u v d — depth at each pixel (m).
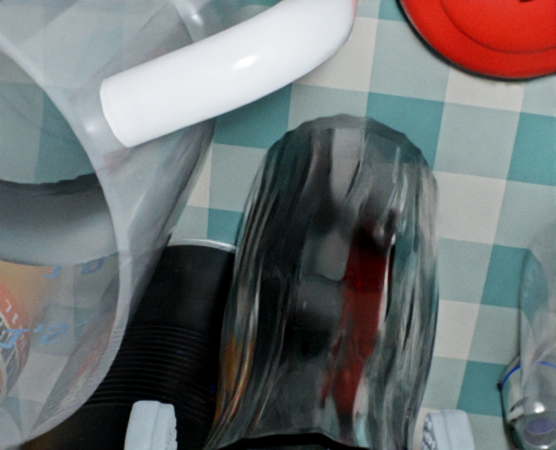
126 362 0.354
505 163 0.406
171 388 0.341
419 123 0.403
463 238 0.425
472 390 0.462
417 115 0.401
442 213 0.421
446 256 0.430
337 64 0.395
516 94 0.392
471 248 0.427
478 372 0.456
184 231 0.440
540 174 0.407
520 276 0.430
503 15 0.316
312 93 0.403
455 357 0.454
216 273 0.416
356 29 0.388
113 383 0.342
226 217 0.434
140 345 0.363
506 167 0.407
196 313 0.386
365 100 0.401
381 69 0.394
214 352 0.368
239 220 0.434
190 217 0.436
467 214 0.419
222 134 0.416
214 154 0.421
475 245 0.426
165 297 0.394
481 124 0.400
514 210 0.416
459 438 0.241
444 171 0.411
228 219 0.434
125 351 0.361
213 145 0.419
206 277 0.411
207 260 0.423
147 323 0.377
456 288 0.437
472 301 0.439
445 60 0.389
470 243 0.426
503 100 0.394
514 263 0.428
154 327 0.374
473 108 0.397
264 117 0.410
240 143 0.417
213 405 0.342
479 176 0.411
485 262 0.429
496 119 0.398
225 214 0.433
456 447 0.238
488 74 0.343
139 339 0.367
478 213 0.419
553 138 0.399
